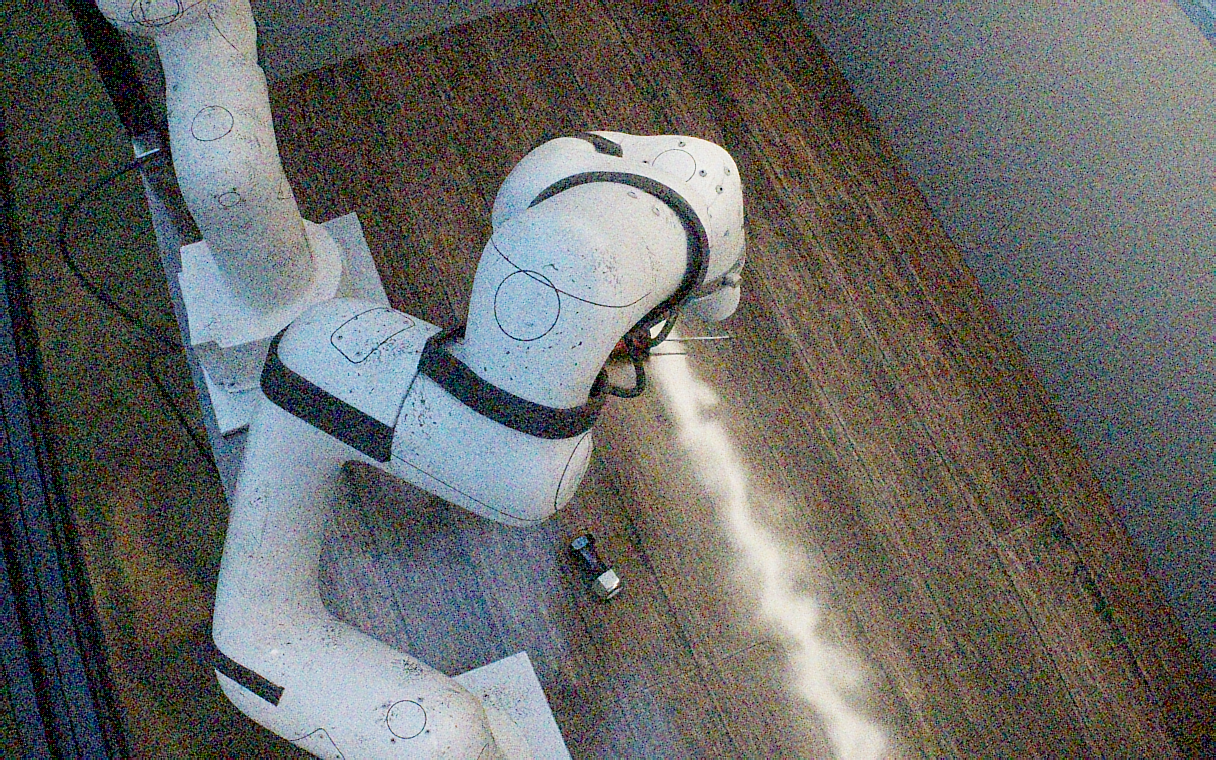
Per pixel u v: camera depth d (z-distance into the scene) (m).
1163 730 0.949
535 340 0.573
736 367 1.110
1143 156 0.847
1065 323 1.030
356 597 1.003
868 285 1.153
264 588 0.672
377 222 1.180
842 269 1.161
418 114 1.244
